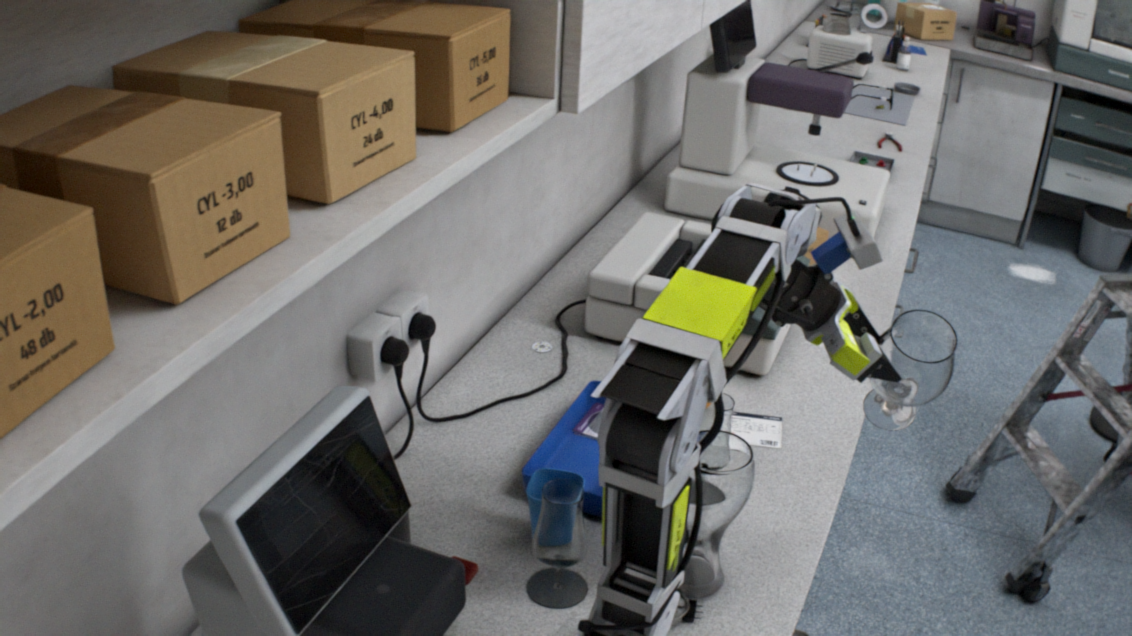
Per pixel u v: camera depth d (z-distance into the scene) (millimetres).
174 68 644
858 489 2666
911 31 3814
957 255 3999
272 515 683
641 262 1622
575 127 1816
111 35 721
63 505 831
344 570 756
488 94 805
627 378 763
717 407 818
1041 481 2274
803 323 978
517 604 1135
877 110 2846
